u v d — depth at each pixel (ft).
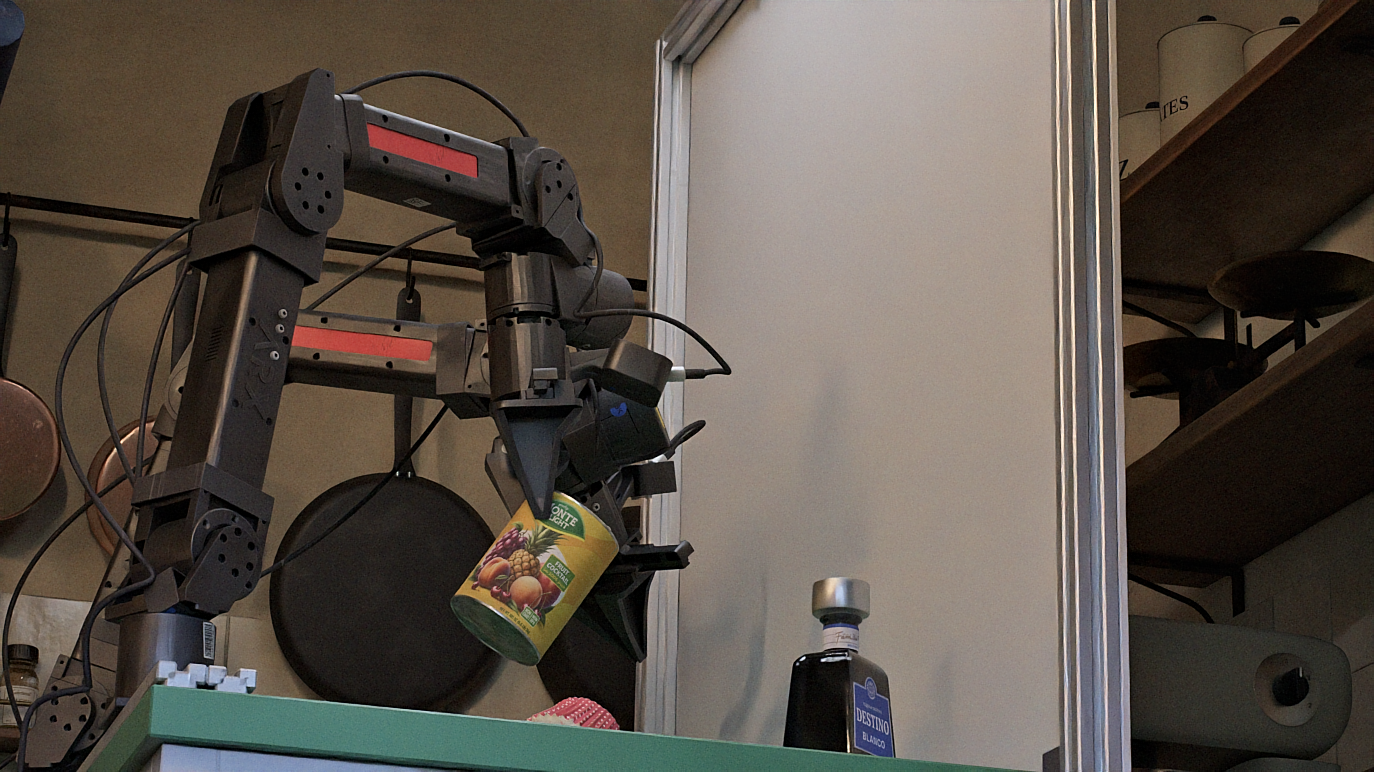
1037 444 7.555
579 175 13.809
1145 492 11.685
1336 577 11.745
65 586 12.635
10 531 12.634
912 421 8.319
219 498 7.197
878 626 8.369
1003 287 7.861
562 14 14.010
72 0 13.359
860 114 8.968
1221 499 11.741
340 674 12.623
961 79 8.287
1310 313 11.494
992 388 7.849
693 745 6.639
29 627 12.511
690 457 10.044
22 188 13.058
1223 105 11.285
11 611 8.925
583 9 14.047
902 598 8.235
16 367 12.834
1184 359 12.032
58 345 12.911
